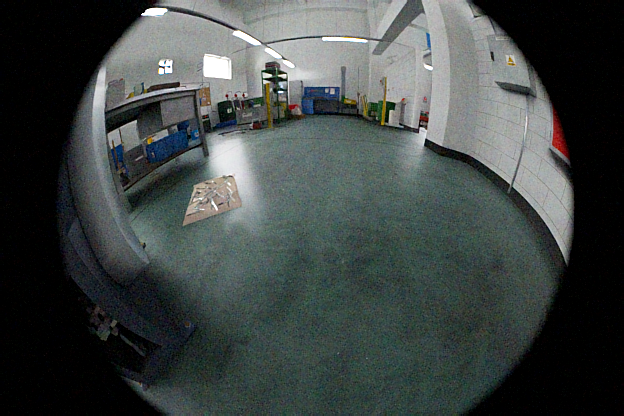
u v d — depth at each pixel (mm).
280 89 3632
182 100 974
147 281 297
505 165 811
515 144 588
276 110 3817
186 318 261
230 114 5098
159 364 103
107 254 98
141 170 845
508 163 757
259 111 3090
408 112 3399
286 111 4715
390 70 4082
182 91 903
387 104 3760
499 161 901
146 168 912
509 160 734
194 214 642
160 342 140
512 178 722
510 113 515
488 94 749
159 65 1606
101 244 88
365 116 5733
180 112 1010
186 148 1310
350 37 2485
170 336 173
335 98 5951
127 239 153
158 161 1060
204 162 1352
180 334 217
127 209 618
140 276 263
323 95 6503
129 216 616
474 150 1338
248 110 3066
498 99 616
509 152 711
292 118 4917
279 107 4027
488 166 1108
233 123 5100
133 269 158
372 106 4610
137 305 136
